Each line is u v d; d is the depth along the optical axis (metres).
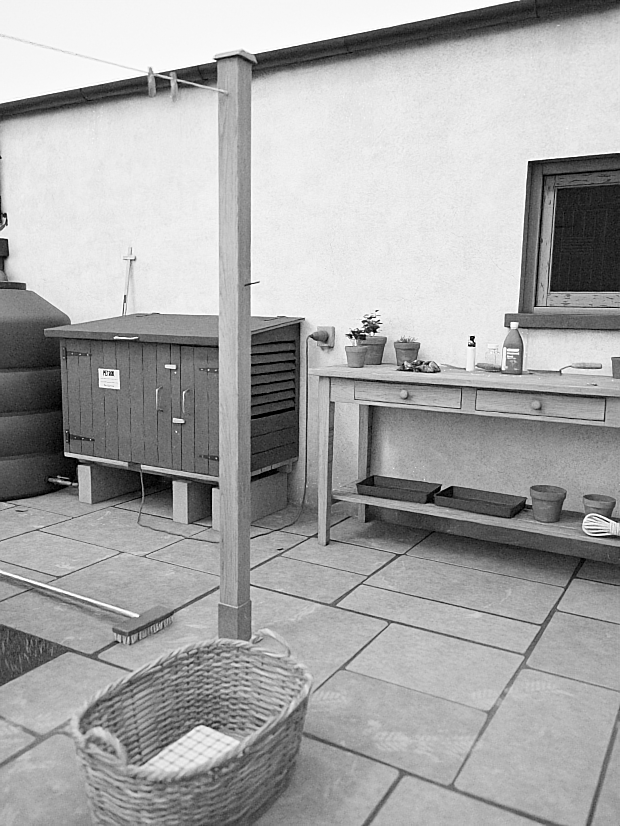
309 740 1.899
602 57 3.038
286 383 3.879
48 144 4.737
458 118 3.370
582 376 3.124
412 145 3.496
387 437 3.760
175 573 3.053
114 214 4.524
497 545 3.479
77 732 1.519
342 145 3.684
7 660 2.303
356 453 3.866
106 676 2.207
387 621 2.625
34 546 3.365
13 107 4.692
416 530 3.691
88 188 4.607
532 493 3.060
